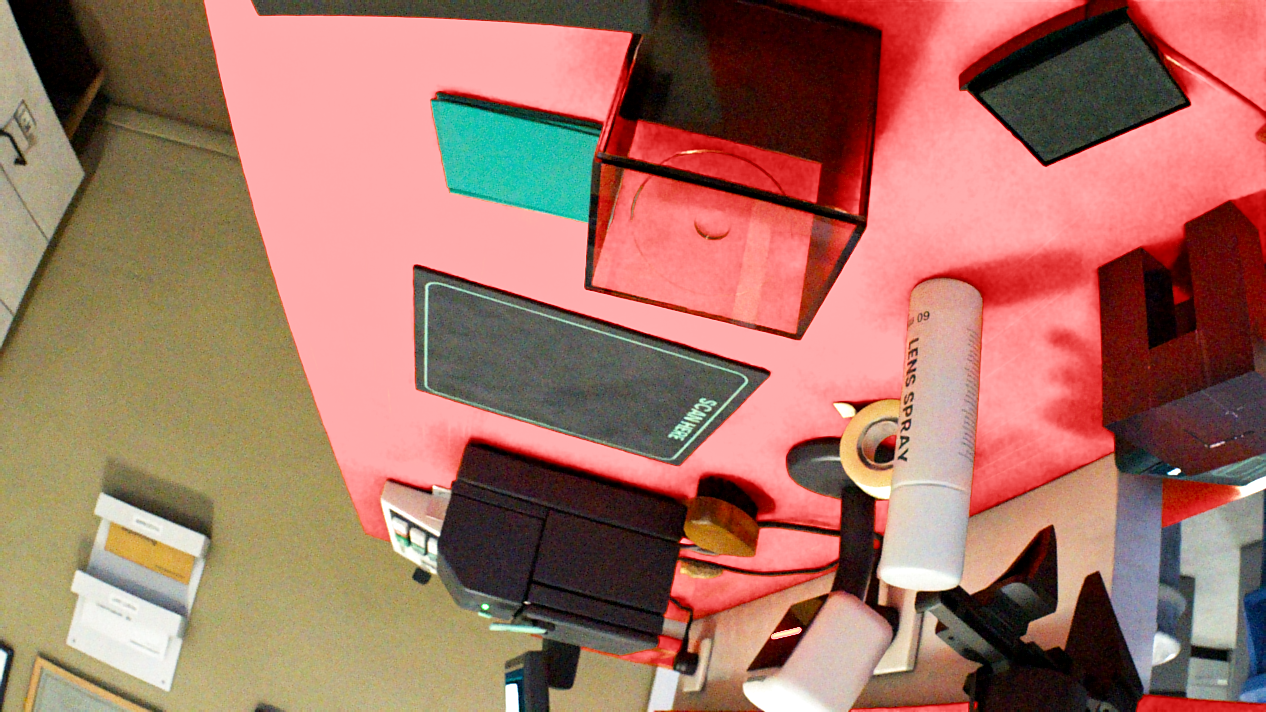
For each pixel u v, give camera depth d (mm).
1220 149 261
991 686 377
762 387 530
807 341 467
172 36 1706
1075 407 463
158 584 1609
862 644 519
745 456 643
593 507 749
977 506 640
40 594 1522
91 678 1490
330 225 464
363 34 319
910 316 389
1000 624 382
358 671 1656
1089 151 287
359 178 415
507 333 533
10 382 1672
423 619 1731
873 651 519
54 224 1725
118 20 1670
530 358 559
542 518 737
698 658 1244
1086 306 374
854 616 525
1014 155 301
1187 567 3510
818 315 440
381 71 338
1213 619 4348
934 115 295
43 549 1562
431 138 374
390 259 486
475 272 478
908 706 616
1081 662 407
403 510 948
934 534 330
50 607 1519
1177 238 312
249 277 1920
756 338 476
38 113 1503
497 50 315
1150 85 242
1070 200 314
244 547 1694
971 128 295
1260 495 2622
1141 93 247
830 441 574
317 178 423
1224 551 3226
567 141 348
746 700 1021
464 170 381
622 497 758
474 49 317
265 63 344
